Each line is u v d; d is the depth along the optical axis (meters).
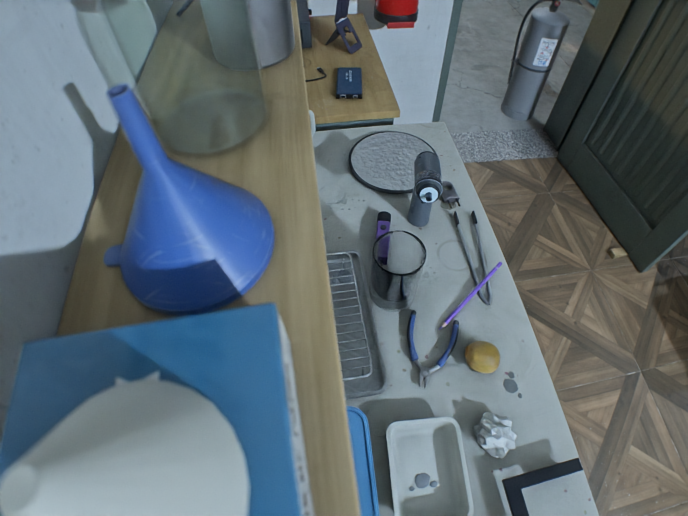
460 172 0.824
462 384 0.575
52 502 0.071
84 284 0.208
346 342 0.610
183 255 0.183
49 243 0.205
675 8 1.183
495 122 2.200
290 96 0.306
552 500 0.481
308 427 0.169
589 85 1.712
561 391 1.343
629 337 1.456
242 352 0.142
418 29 1.364
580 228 1.766
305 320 0.198
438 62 1.492
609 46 1.540
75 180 0.236
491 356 0.556
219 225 0.190
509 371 0.585
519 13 3.119
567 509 0.474
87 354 0.139
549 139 2.128
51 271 0.204
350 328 0.623
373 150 0.844
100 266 0.215
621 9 1.438
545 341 1.452
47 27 0.210
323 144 0.871
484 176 1.945
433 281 0.674
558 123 2.029
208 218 0.185
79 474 0.078
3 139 0.173
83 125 0.249
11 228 0.176
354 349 0.560
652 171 1.455
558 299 1.554
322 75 1.035
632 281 1.603
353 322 0.629
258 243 0.209
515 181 1.930
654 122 1.393
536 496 0.485
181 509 0.094
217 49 0.319
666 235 1.444
